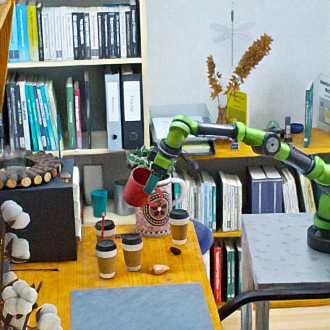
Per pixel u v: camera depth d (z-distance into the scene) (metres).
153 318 2.620
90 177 4.174
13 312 1.735
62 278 2.875
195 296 2.739
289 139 4.077
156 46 4.117
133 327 2.574
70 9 3.811
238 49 4.151
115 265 2.868
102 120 4.180
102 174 4.181
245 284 3.495
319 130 4.231
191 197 4.047
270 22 4.124
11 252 1.981
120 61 3.829
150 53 4.125
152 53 4.126
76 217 3.016
